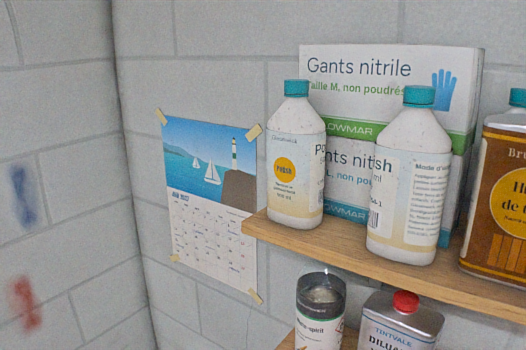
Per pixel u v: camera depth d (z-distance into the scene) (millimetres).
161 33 819
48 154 843
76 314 972
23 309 838
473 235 373
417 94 364
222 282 939
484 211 359
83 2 836
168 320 1157
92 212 974
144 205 1049
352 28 572
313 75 494
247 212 815
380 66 434
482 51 407
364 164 480
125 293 1113
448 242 440
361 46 442
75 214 932
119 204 1043
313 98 503
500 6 444
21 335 845
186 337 1123
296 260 773
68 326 953
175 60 816
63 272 924
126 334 1139
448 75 389
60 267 914
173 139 892
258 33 673
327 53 473
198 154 855
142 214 1068
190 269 1005
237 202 825
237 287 907
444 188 379
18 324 834
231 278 911
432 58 395
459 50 375
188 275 1019
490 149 342
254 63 696
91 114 922
